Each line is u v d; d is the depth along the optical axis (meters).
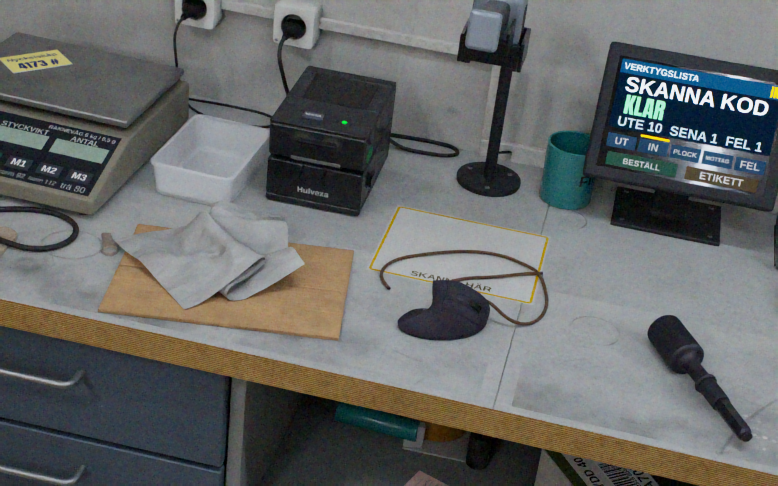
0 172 1.816
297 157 1.862
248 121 2.120
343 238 1.842
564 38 1.993
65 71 1.969
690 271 1.869
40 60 1.988
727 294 1.827
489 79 2.052
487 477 1.929
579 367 1.640
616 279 1.829
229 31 2.111
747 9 1.913
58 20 2.171
